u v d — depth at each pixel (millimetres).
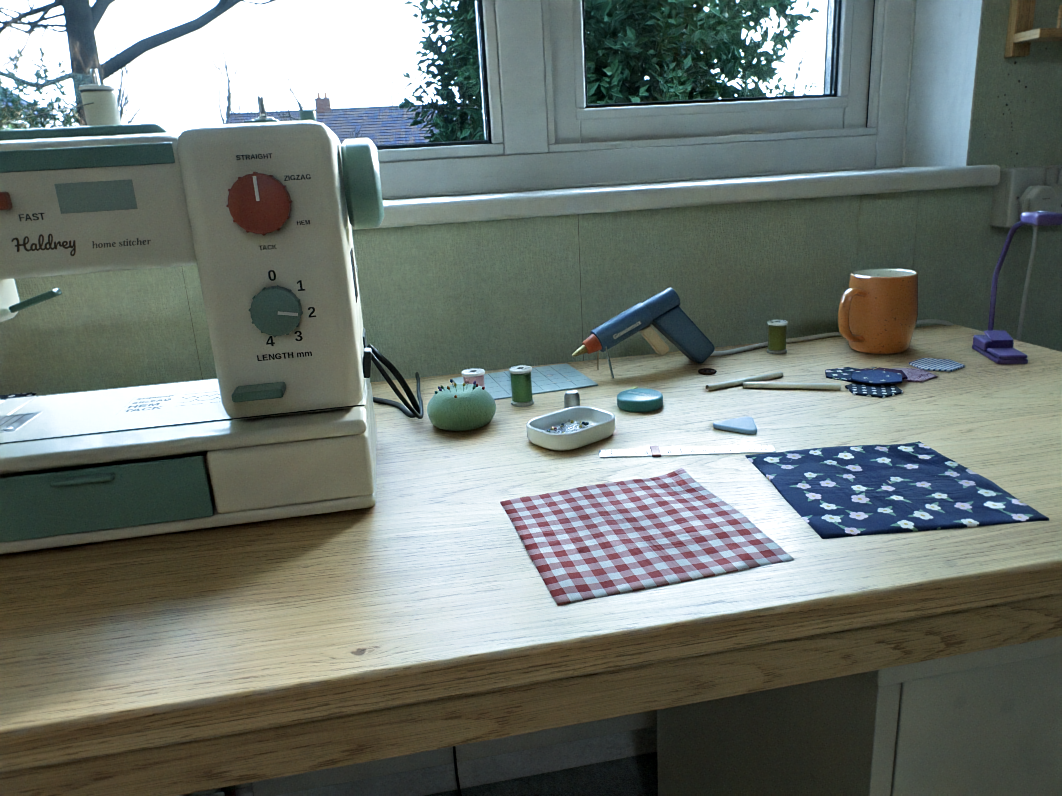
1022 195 1152
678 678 477
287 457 561
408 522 567
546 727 469
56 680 406
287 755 441
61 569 527
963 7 1135
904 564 470
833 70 1270
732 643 433
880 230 1166
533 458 677
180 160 519
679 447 683
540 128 1179
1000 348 901
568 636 418
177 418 594
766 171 1263
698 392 839
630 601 448
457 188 1180
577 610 442
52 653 430
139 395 668
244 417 567
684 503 570
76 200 531
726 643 433
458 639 422
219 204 526
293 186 531
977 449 639
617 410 794
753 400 800
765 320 1171
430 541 536
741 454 658
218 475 556
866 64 1265
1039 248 1225
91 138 531
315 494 573
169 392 672
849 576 461
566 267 1092
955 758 575
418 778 1260
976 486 567
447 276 1064
